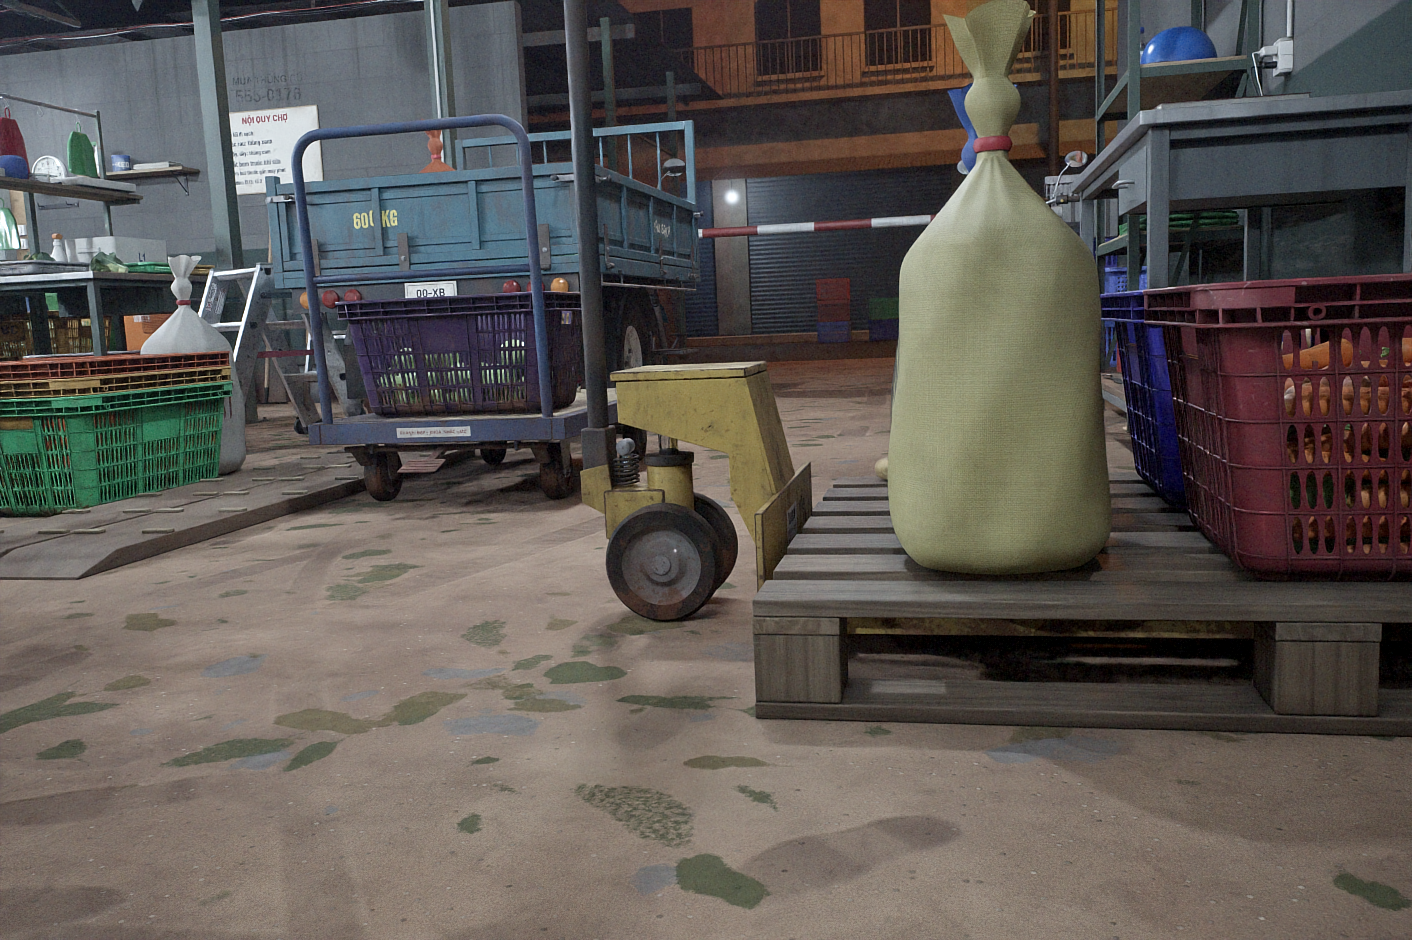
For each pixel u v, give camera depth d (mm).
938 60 20276
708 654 1609
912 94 19996
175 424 3493
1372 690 1200
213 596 2118
